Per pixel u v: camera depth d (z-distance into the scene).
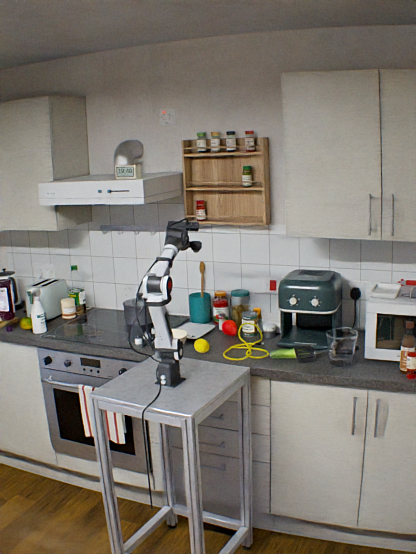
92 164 3.240
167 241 2.249
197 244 2.423
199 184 3.011
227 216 2.906
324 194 2.443
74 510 2.923
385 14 2.231
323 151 2.403
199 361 2.485
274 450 2.533
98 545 2.634
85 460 2.997
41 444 3.104
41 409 3.036
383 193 2.344
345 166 2.381
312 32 2.611
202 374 2.346
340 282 2.666
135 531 2.749
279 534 2.684
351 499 2.440
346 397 2.346
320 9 2.177
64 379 2.884
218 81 2.849
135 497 3.008
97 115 3.158
